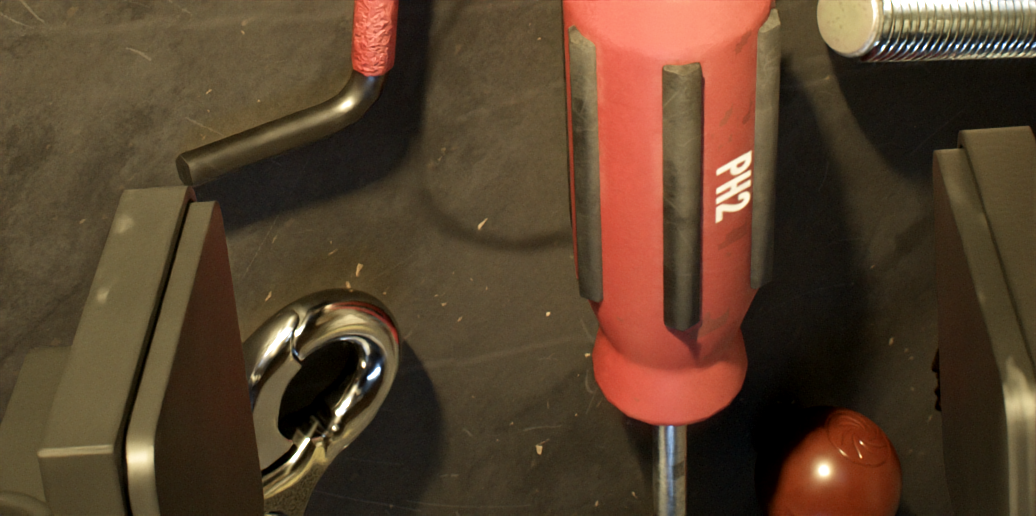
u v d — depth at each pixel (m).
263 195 0.392
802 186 0.472
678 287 0.411
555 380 0.464
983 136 0.197
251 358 0.402
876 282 0.507
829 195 0.479
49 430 0.174
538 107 0.416
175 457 0.181
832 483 0.497
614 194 0.404
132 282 0.191
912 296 0.518
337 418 0.418
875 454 0.500
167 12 0.358
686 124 0.386
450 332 0.438
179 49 0.364
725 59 0.382
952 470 0.205
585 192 0.407
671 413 0.441
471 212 0.422
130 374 0.179
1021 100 0.497
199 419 0.191
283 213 0.397
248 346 0.404
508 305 0.443
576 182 0.406
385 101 0.395
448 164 0.412
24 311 0.377
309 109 0.383
